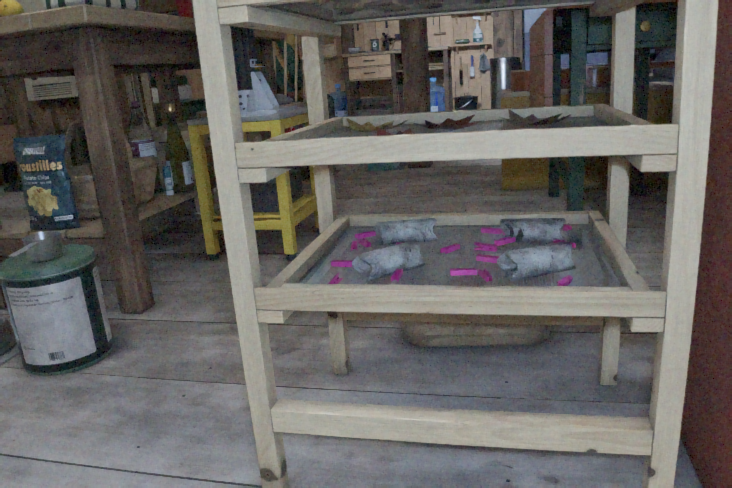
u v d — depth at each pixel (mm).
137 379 1203
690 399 843
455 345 1242
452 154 626
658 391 653
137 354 1319
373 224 1063
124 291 1542
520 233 899
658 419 662
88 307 1262
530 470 849
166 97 2548
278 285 744
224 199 700
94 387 1180
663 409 658
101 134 1421
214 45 648
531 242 902
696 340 819
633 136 581
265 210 1951
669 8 1565
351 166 3759
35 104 4048
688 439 848
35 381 1219
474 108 6051
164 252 2124
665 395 652
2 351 1347
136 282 1530
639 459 850
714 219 747
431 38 6192
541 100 1778
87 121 1419
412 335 1250
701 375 796
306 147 659
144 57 1596
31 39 1415
